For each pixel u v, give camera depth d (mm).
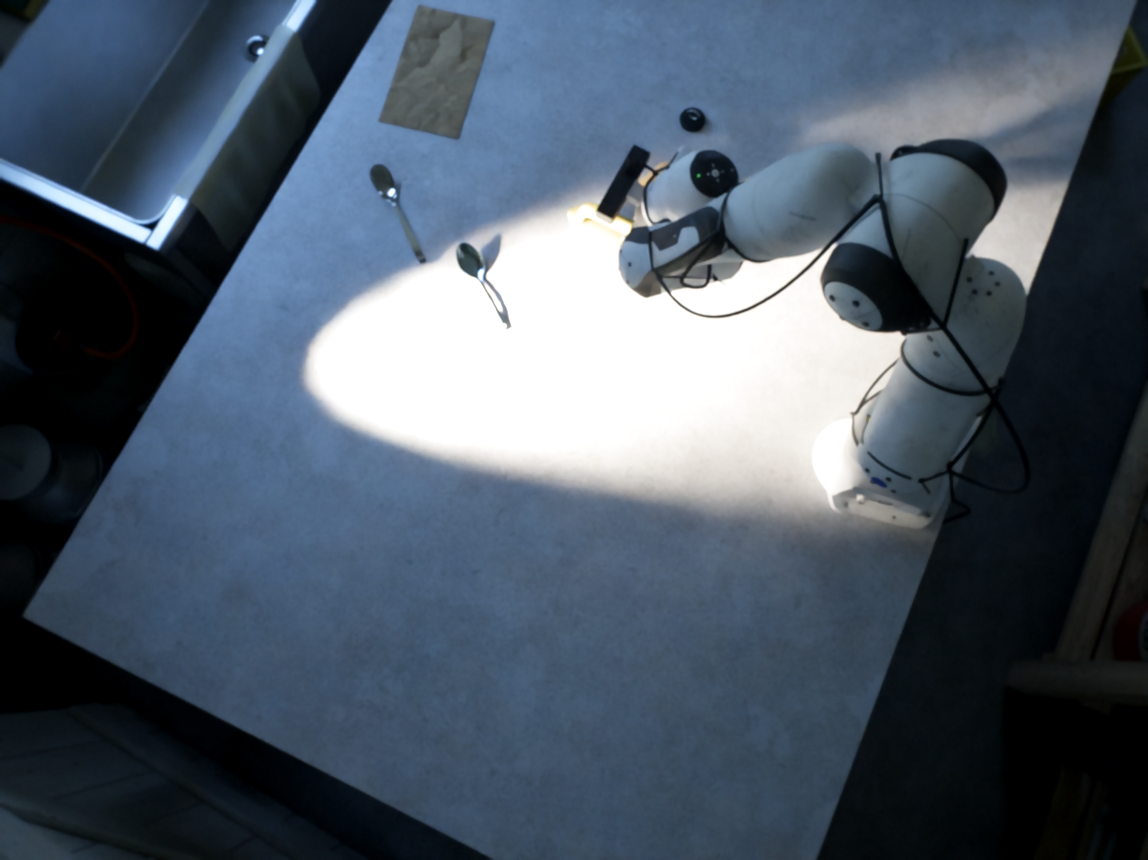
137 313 1887
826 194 894
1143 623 1894
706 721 1379
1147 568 2042
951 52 1658
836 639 1406
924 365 972
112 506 1471
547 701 1389
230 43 2010
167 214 1556
